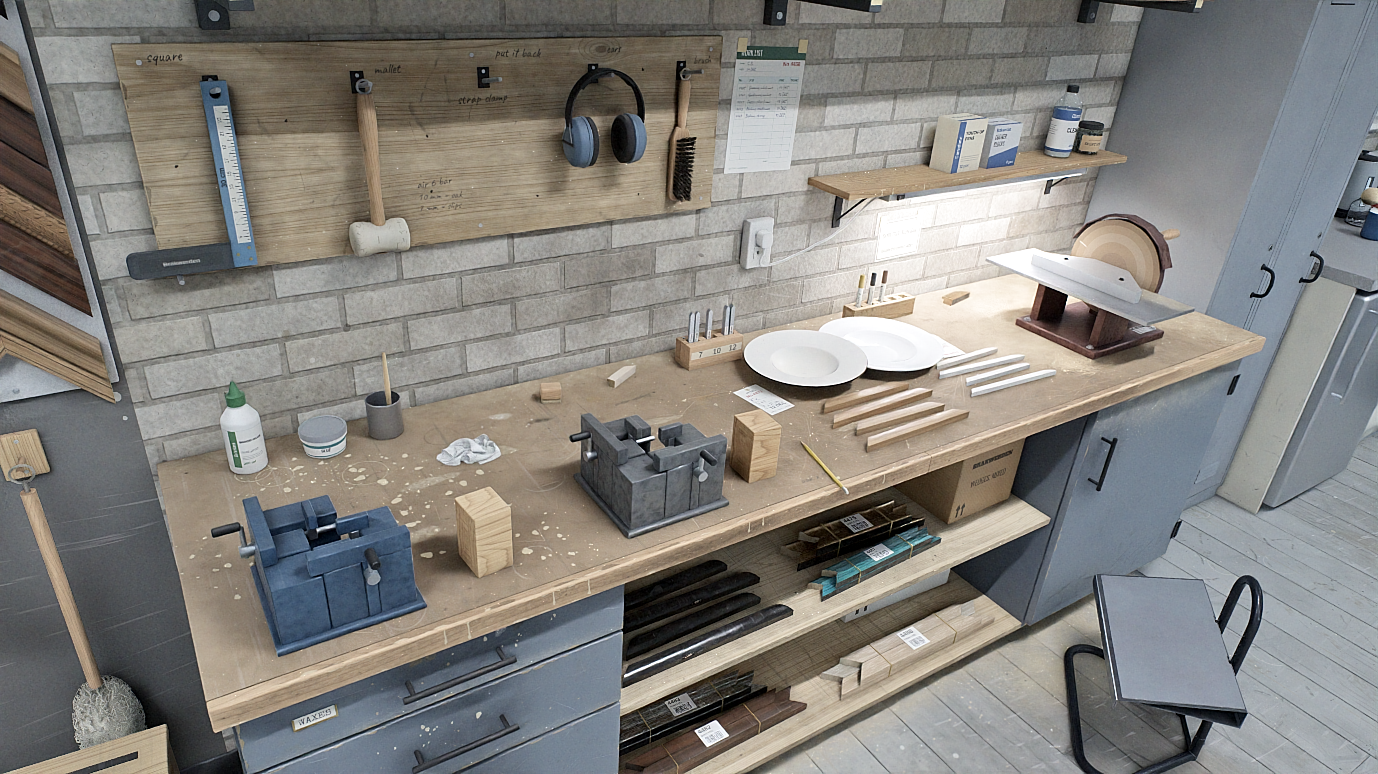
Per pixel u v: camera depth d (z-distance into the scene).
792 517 1.585
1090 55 2.496
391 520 1.290
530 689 1.449
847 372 1.948
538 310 1.875
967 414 1.889
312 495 1.516
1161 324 2.429
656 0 1.719
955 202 2.452
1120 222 2.238
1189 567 2.880
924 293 2.550
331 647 1.212
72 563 1.577
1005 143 2.299
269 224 1.496
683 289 2.063
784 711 2.076
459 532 1.369
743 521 1.521
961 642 2.360
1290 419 3.007
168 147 1.369
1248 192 2.401
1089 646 2.493
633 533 1.458
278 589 1.155
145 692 1.762
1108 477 2.291
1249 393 3.005
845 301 2.383
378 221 1.544
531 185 1.724
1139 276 2.226
